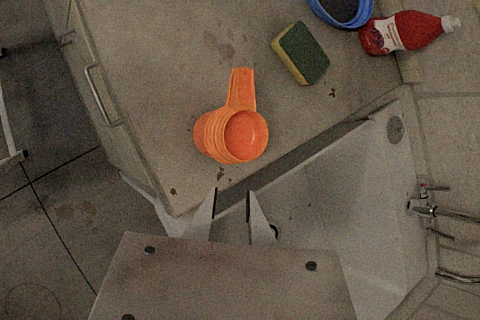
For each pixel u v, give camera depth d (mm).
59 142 1227
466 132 680
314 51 573
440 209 775
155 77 486
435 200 849
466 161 712
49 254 1237
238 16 536
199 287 172
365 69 680
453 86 661
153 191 974
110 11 444
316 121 628
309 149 730
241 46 544
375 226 923
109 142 954
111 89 477
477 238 760
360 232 989
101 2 436
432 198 857
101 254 1340
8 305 1156
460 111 672
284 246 1066
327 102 637
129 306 154
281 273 187
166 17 483
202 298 165
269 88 575
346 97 660
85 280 1313
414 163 864
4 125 954
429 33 529
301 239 1095
